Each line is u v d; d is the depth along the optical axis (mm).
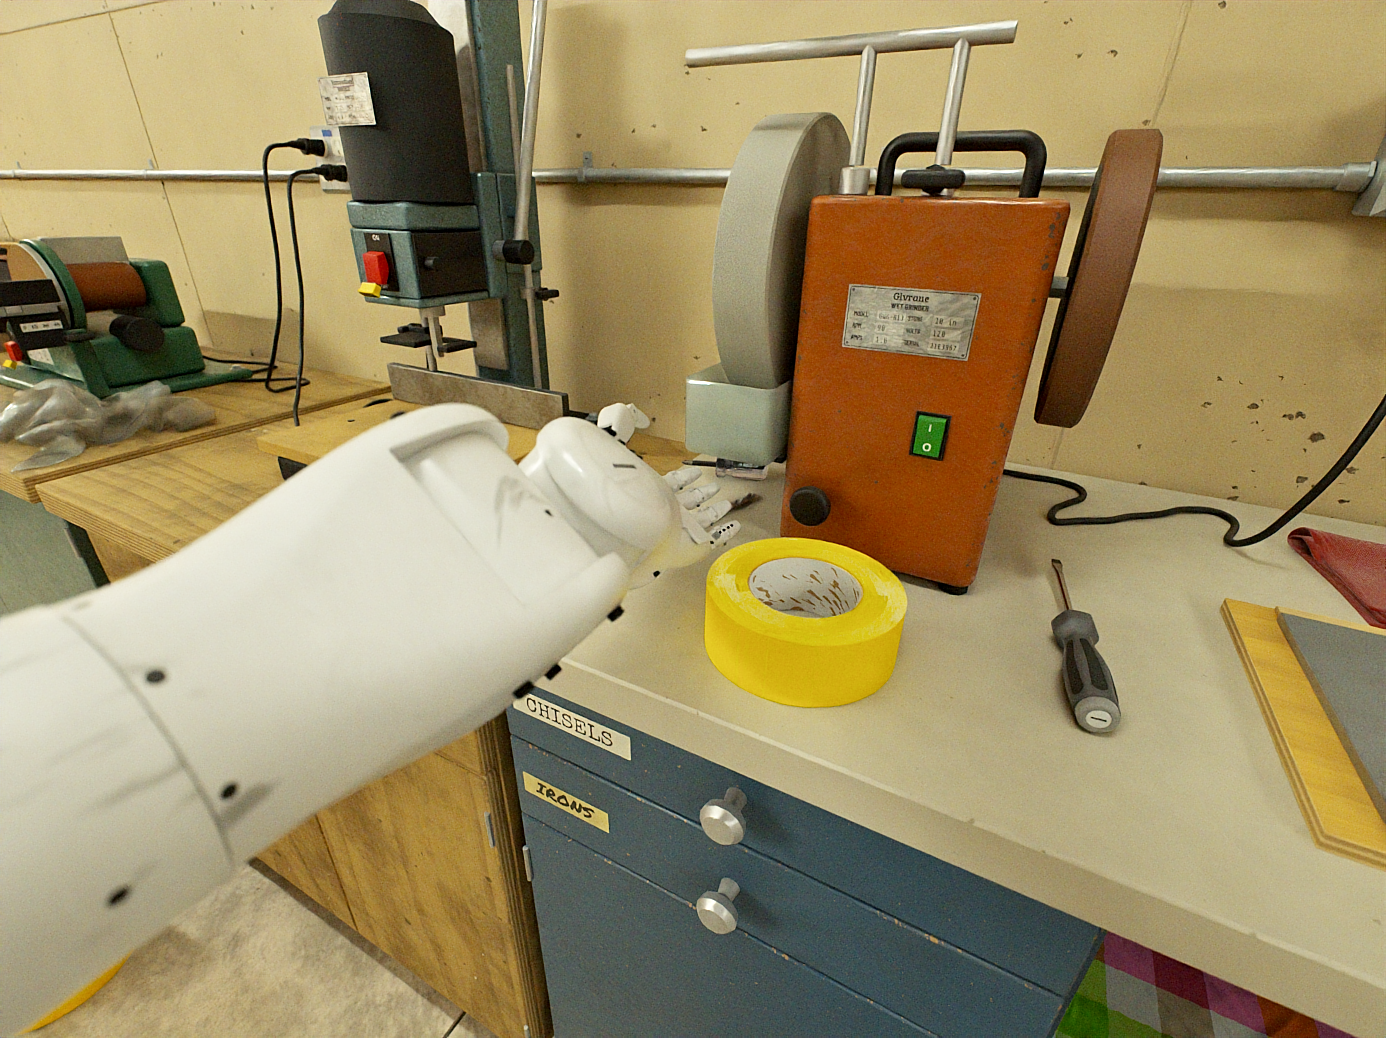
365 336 1299
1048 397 452
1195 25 587
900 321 450
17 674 122
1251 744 377
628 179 884
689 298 930
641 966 602
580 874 588
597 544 273
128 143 1422
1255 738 381
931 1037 444
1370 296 602
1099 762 362
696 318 937
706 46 788
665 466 919
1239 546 588
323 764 156
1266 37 569
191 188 1378
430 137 692
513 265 852
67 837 115
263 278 1382
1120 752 369
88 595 149
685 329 952
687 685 412
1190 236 645
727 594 422
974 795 339
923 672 429
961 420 457
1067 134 659
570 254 996
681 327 954
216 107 1243
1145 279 675
